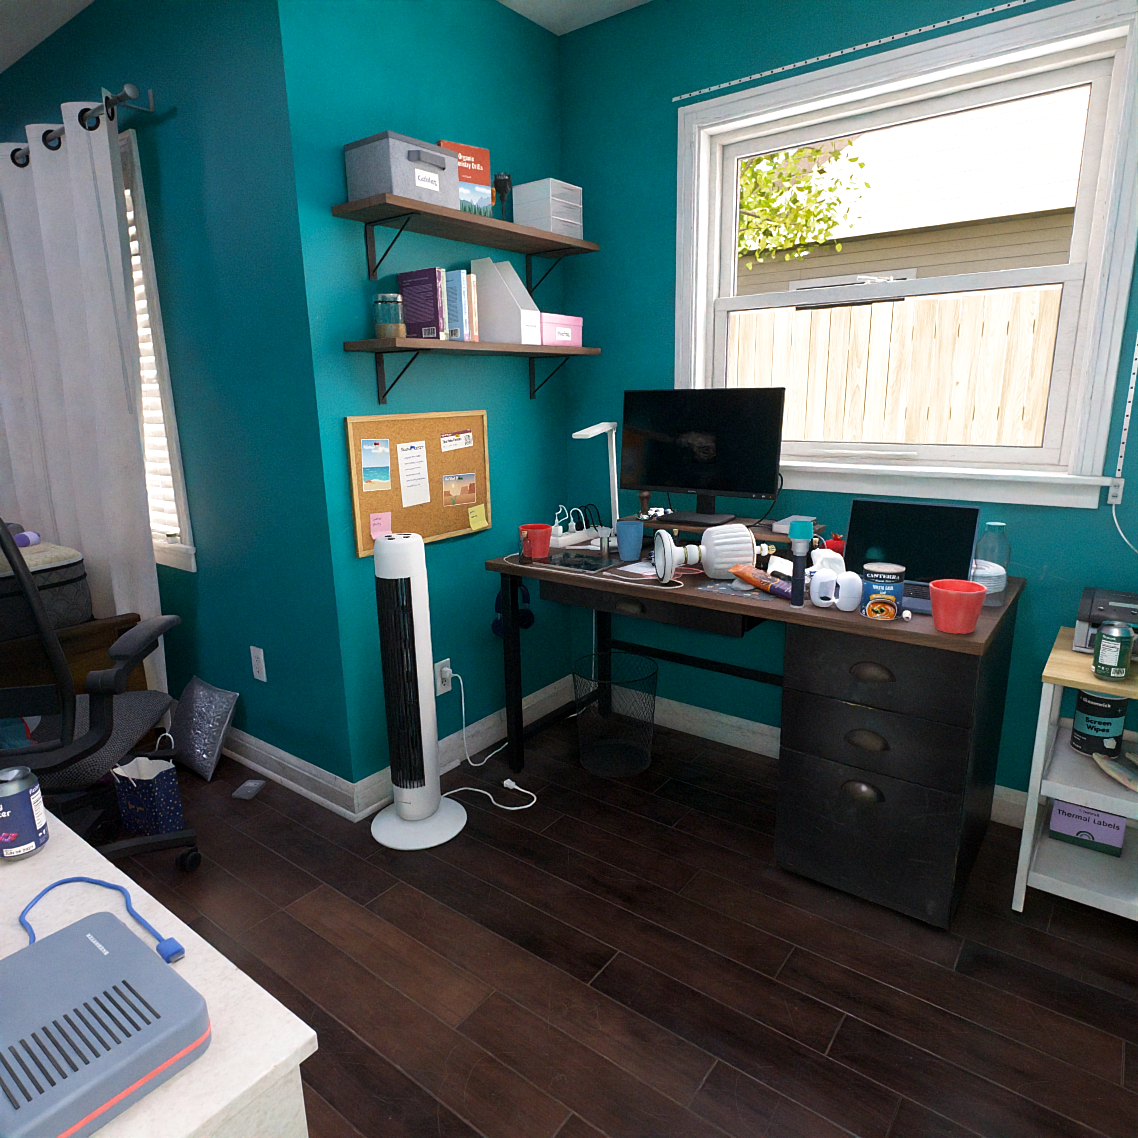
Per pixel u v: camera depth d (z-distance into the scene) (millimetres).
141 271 2407
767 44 2168
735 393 2199
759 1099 1360
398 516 2263
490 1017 1550
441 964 1697
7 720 1554
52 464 2842
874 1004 1562
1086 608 1783
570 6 2371
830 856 1866
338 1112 1352
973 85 1963
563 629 3035
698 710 2764
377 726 2319
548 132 2589
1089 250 1870
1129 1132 1286
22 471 3099
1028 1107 1334
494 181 2210
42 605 1477
